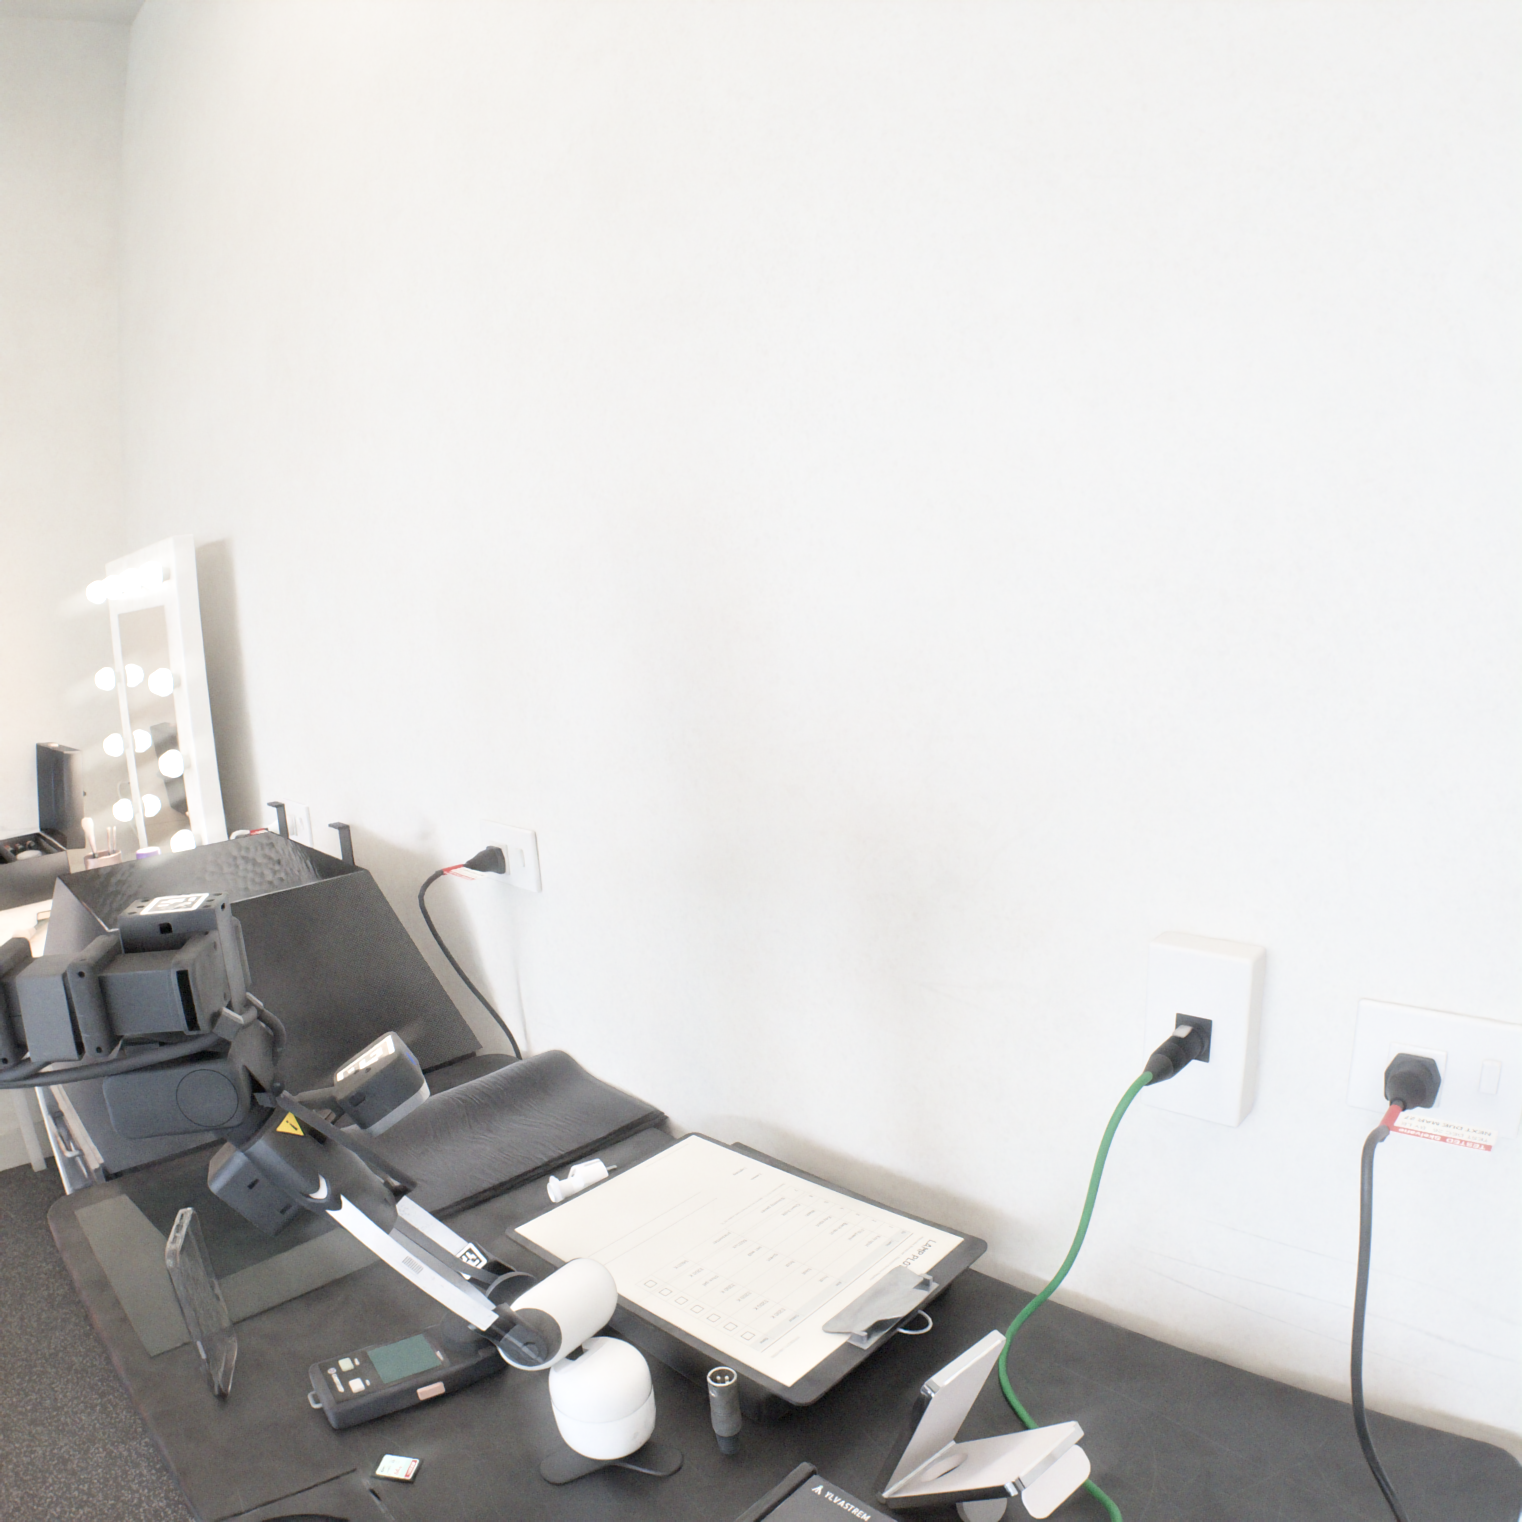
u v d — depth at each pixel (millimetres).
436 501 1281
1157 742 682
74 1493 1271
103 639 2446
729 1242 810
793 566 885
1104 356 659
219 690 2016
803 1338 686
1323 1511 509
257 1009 525
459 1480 613
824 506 851
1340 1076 616
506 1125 1120
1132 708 691
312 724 1672
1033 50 641
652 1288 754
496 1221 942
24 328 2199
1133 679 687
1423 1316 580
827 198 792
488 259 1131
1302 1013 631
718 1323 708
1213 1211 692
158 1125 471
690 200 897
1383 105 491
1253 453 601
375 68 1271
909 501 792
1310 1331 642
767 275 850
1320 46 507
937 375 754
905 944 864
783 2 781
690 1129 1115
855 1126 938
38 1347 1623
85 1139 1064
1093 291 654
